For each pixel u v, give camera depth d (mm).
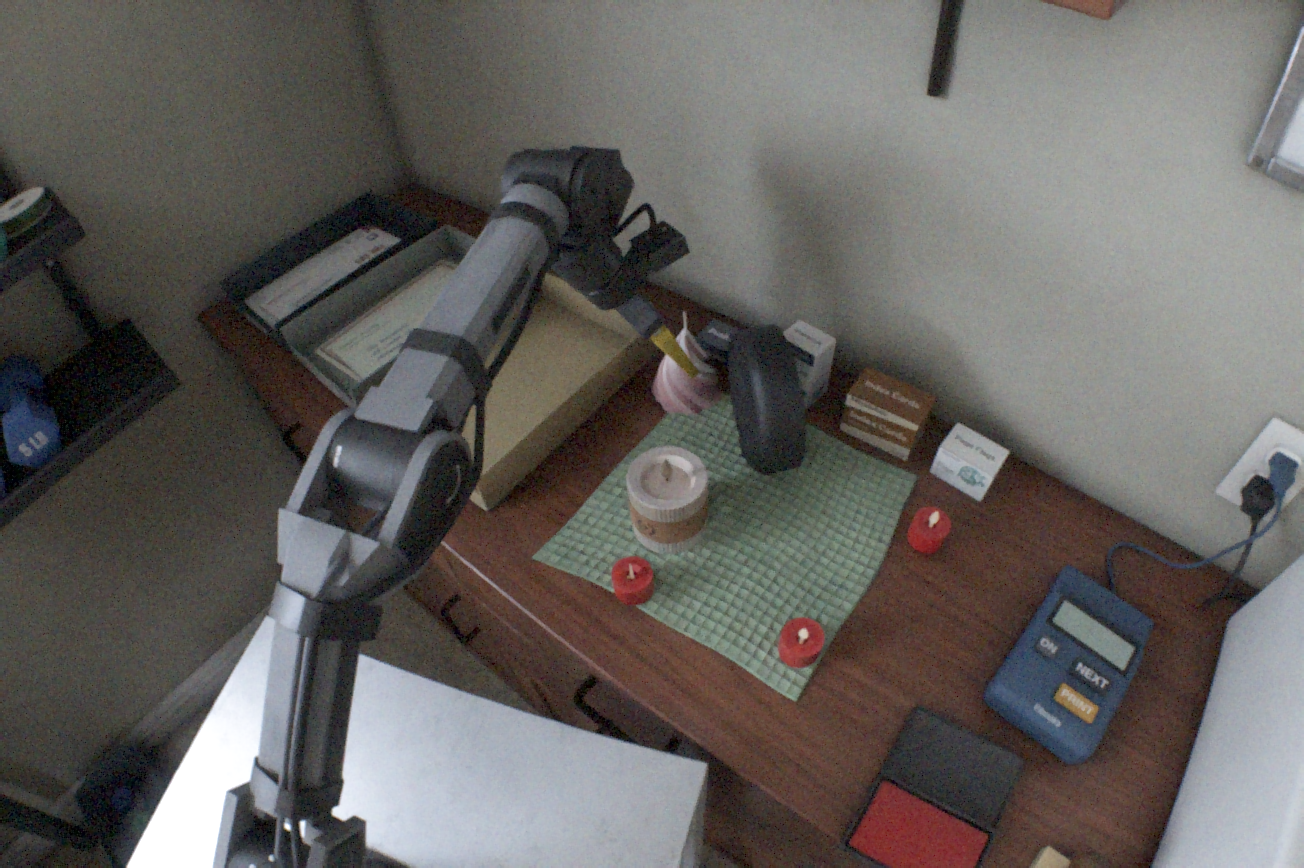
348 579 355
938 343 725
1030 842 479
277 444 1261
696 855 805
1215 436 555
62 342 833
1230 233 445
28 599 924
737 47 643
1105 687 516
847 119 623
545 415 742
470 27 860
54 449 698
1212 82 388
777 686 589
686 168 798
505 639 927
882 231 682
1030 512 693
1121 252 523
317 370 856
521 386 843
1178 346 535
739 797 669
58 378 805
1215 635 577
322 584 346
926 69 538
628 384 843
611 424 802
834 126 637
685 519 642
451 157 1099
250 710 563
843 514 706
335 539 360
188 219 921
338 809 507
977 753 532
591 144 873
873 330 775
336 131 1054
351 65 1010
